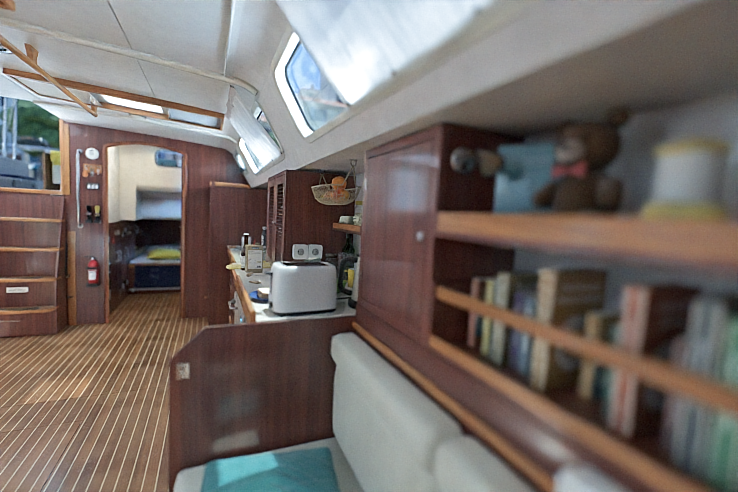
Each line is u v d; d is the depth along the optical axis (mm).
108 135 3548
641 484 452
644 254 452
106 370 2667
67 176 3441
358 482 1097
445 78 703
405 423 785
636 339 524
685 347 490
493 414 680
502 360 771
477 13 548
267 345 1202
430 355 874
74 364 2736
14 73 2056
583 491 465
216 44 1463
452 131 867
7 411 2095
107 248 3635
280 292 1258
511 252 986
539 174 813
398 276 1035
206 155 3921
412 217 969
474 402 729
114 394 2342
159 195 4866
